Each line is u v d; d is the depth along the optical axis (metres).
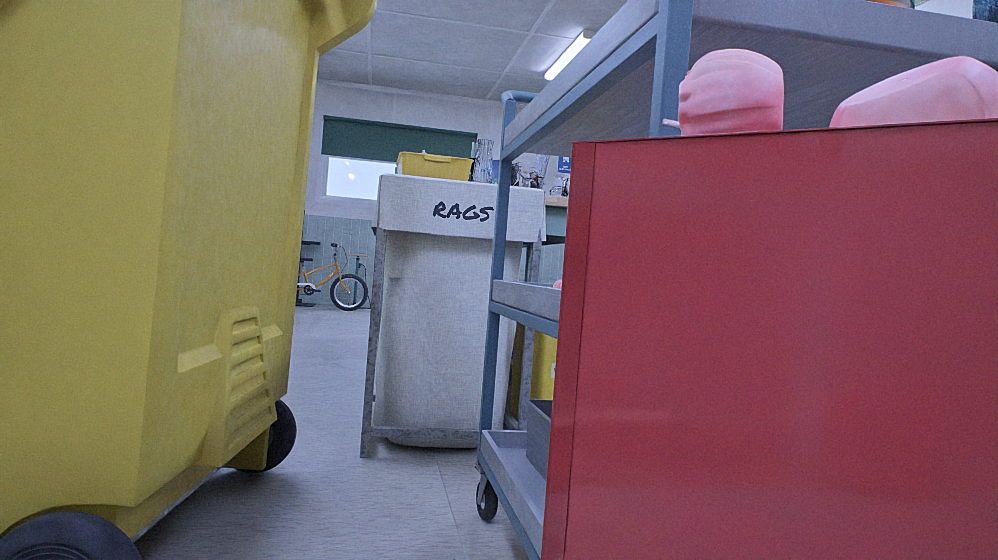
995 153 0.241
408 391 1.831
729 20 0.633
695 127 0.347
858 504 0.260
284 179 1.449
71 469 0.826
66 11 0.820
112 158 0.825
